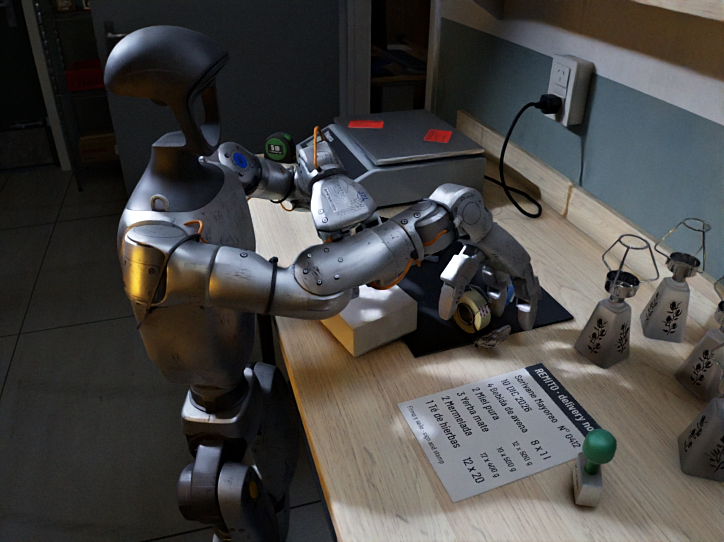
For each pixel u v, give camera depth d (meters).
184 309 0.694
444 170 1.125
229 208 0.723
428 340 0.776
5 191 3.368
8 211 3.131
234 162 0.822
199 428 0.858
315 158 0.732
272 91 2.579
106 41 2.300
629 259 0.946
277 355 2.127
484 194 1.195
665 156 0.856
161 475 1.648
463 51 1.439
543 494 0.569
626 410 0.669
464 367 0.736
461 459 0.607
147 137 2.556
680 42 0.789
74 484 1.603
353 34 2.564
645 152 0.896
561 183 1.101
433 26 1.554
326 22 2.473
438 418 0.658
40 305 2.363
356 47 2.611
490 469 0.595
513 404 0.678
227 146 0.830
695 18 0.755
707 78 0.756
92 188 3.404
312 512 1.557
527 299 0.728
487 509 0.554
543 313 0.831
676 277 0.752
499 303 0.786
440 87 1.606
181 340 0.724
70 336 2.192
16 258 2.691
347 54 2.612
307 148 0.801
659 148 0.865
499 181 1.256
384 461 0.606
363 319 0.737
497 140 1.312
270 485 1.158
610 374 0.724
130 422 1.822
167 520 1.518
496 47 1.283
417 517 0.547
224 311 0.719
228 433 0.860
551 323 0.813
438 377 0.719
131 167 2.610
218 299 0.586
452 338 0.780
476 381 0.714
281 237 1.025
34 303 2.375
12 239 2.853
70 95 3.401
